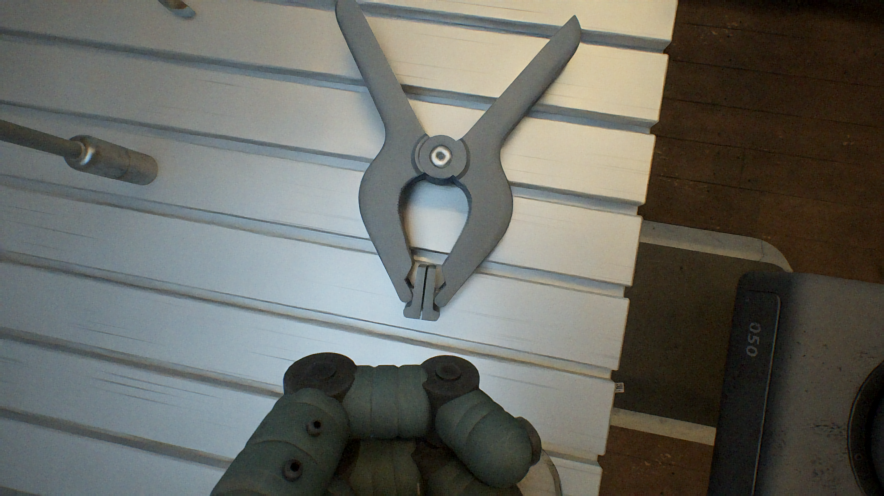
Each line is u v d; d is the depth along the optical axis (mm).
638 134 280
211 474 291
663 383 761
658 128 1026
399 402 73
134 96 310
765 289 324
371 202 257
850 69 998
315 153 304
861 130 989
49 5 319
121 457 297
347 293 290
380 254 258
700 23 1031
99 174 267
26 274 309
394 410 73
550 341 278
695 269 766
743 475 312
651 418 760
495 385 279
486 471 64
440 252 287
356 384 74
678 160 1018
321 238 306
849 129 991
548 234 281
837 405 282
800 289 293
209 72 306
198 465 292
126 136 309
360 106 296
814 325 286
